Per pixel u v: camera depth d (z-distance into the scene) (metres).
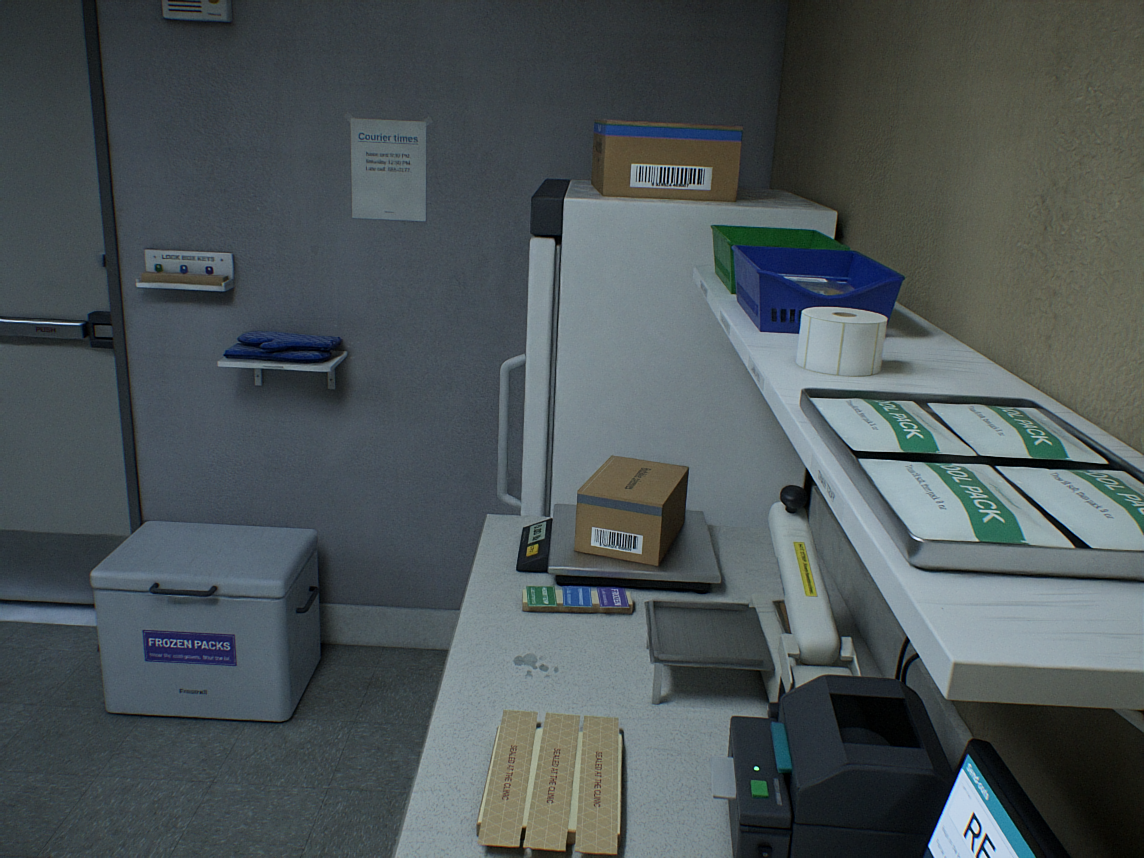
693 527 1.998
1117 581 0.646
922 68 1.591
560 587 1.822
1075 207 1.066
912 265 1.591
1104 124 1.014
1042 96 1.158
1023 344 1.175
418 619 3.320
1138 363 0.930
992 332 1.266
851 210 1.979
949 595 0.615
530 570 1.869
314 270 2.999
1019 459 0.866
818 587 1.443
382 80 2.834
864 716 1.256
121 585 2.777
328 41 2.807
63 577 3.484
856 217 1.940
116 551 2.897
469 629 1.660
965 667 0.541
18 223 3.125
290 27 2.798
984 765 0.970
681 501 1.952
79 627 3.382
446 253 2.974
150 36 2.814
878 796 1.079
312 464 3.182
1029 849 0.871
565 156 2.883
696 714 1.452
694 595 1.815
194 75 2.843
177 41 2.817
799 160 2.501
